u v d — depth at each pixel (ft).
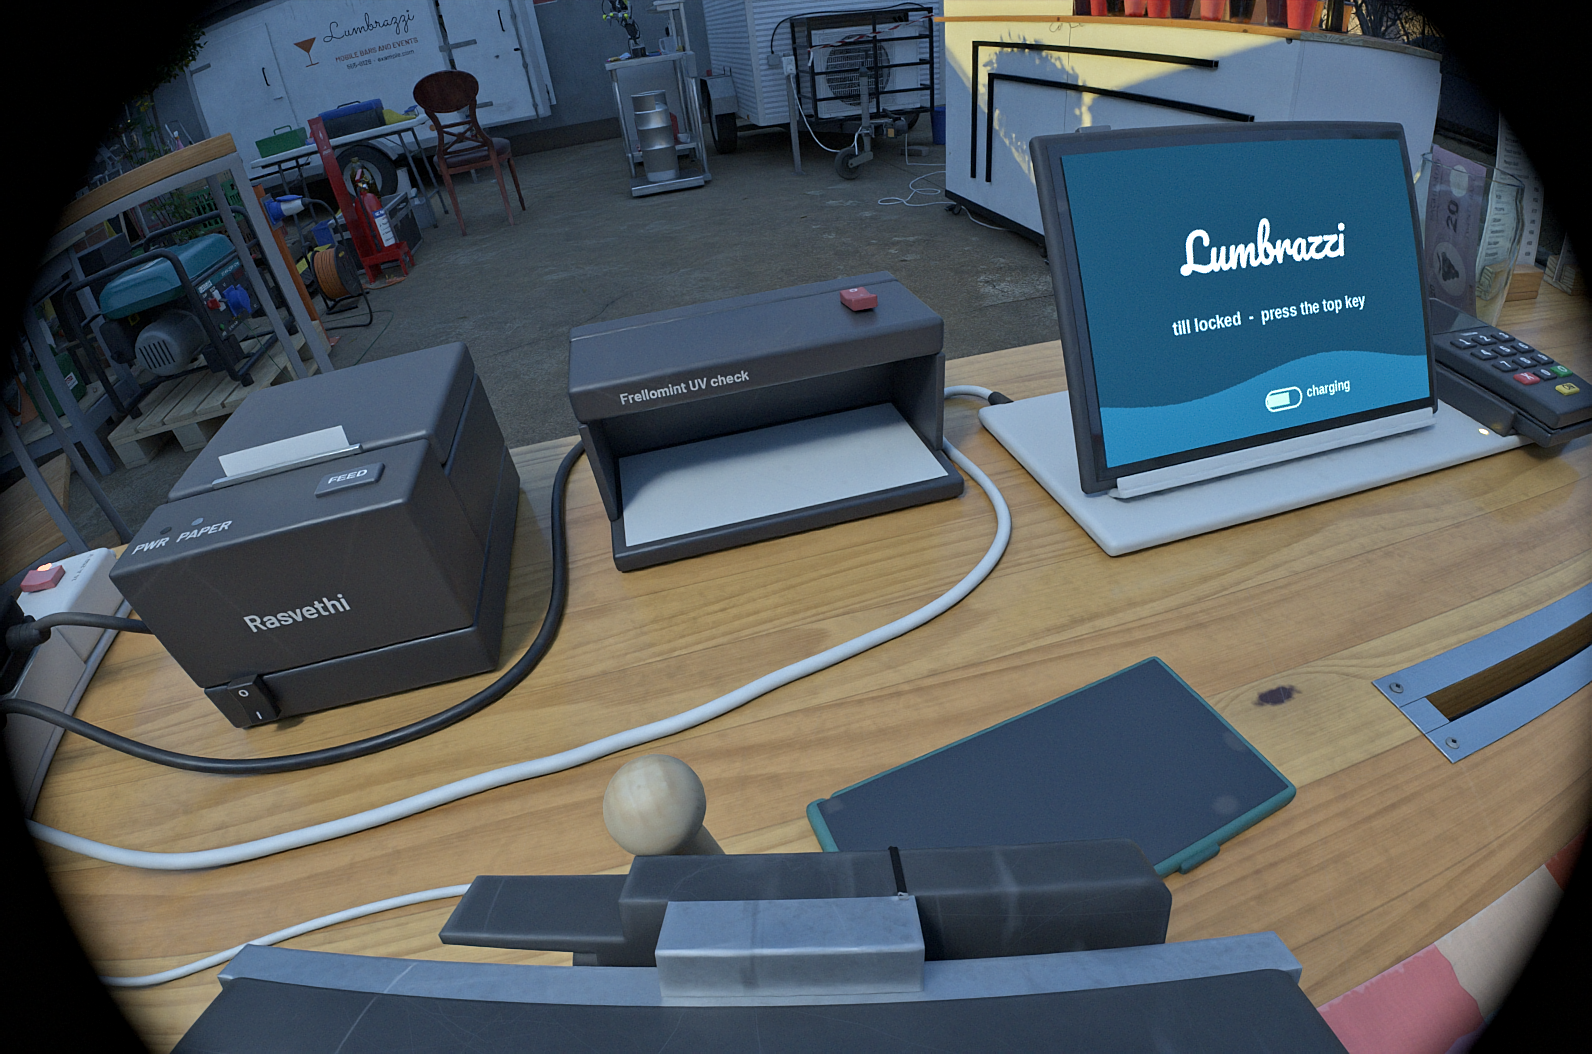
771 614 1.088
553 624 1.092
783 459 1.347
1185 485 1.181
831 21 14.889
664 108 14.845
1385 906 0.655
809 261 10.588
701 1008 0.187
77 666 1.073
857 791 0.802
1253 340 1.152
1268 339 1.157
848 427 1.420
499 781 0.876
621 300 10.019
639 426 1.386
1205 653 0.947
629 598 1.148
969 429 1.463
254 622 0.882
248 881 0.795
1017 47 8.702
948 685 0.949
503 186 14.576
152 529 0.855
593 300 10.157
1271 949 0.195
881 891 0.212
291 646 0.919
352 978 0.196
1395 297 1.192
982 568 1.094
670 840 0.265
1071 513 1.181
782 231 12.085
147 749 0.876
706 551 1.204
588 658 1.051
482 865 0.801
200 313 7.111
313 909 0.765
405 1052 0.169
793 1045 0.175
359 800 0.883
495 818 0.850
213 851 0.799
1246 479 1.179
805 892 0.213
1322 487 1.144
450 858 0.811
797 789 0.848
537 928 0.219
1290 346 1.167
